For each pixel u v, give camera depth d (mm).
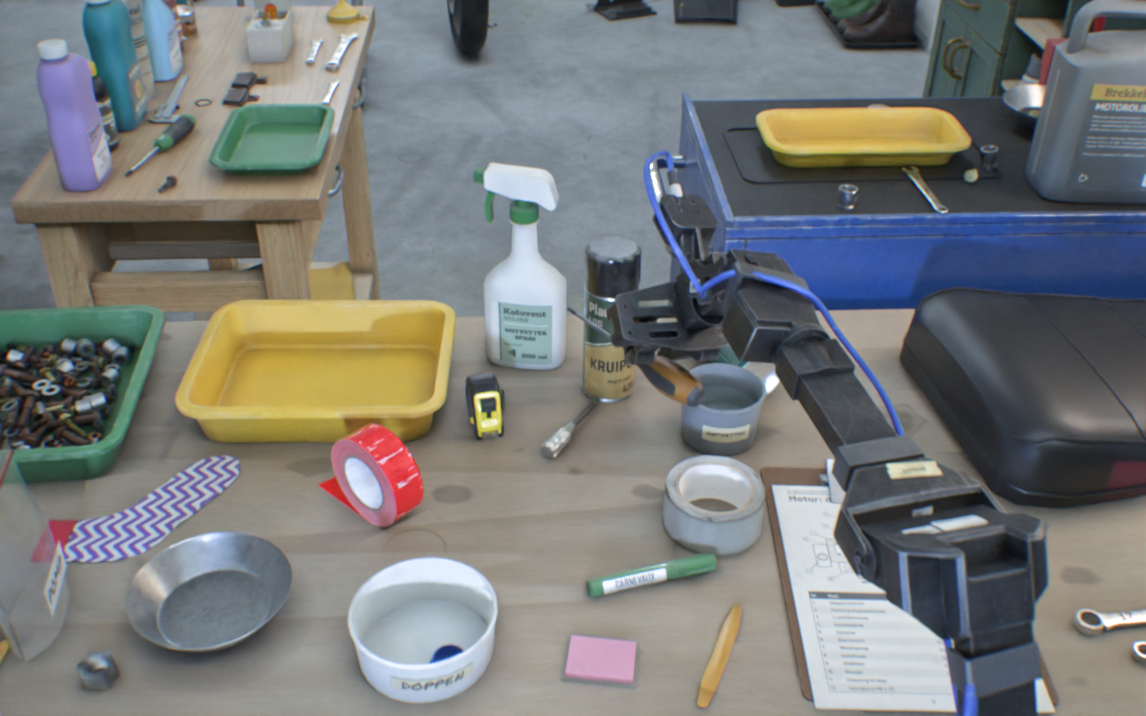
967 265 1590
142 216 1833
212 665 1048
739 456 1306
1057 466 1203
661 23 5160
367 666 1013
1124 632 1095
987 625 661
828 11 5249
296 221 1904
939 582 674
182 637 1061
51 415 1320
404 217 3580
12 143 4001
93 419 1325
